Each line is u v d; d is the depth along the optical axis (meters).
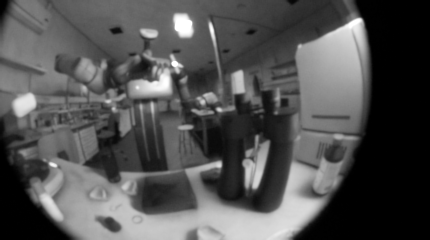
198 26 2.451
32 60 0.625
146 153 0.710
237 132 0.239
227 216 0.144
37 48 0.694
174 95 9.154
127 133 3.279
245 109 0.243
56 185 0.119
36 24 0.525
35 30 0.579
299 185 0.124
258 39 3.112
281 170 0.134
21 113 0.102
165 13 1.901
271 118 0.182
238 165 0.226
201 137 2.712
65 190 0.140
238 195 0.201
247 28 2.497
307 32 1.421
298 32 1.848
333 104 0.133
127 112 3.498
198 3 1.690
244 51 4.294
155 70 0.262
